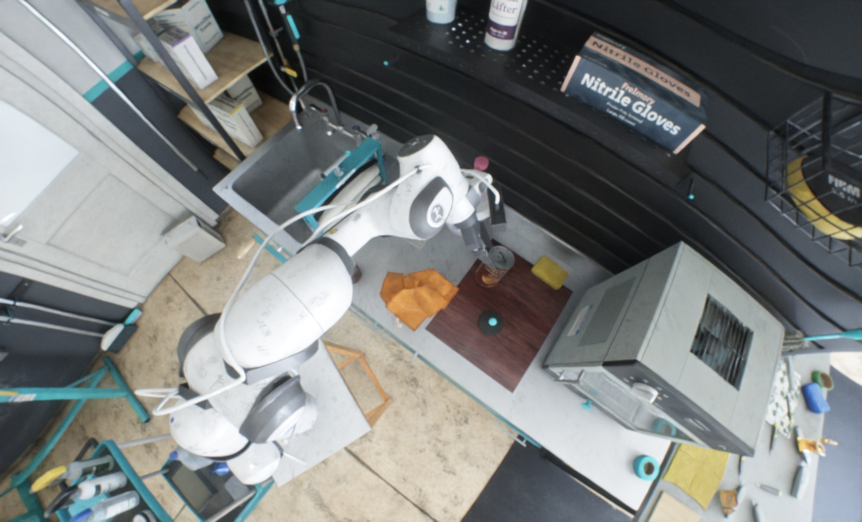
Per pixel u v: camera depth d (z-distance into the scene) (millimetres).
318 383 924
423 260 1020
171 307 1888
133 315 1811
